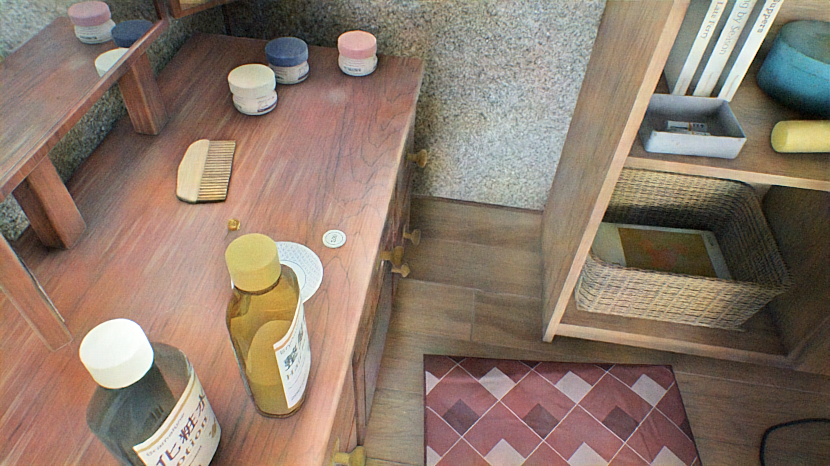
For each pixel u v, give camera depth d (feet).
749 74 2.683
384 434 2.746
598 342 3.164
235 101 2.264
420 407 2.850
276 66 2.399
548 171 3.630
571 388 2.831
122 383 0.952
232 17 3.162
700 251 3.319
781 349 2.972
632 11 2.221
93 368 0.914
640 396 2.818
